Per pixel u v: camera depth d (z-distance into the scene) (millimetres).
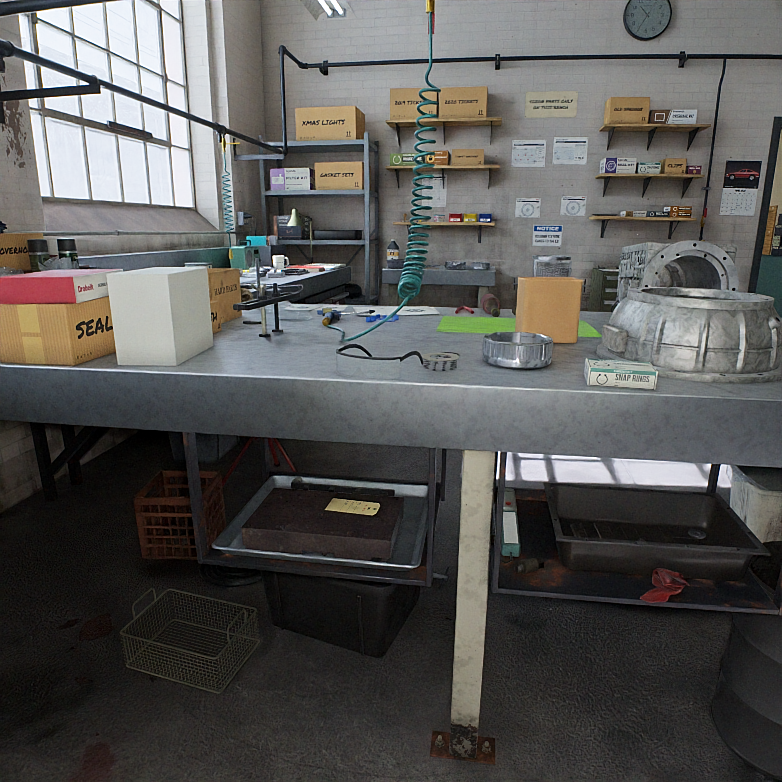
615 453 987
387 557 1169
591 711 1406
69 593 1853
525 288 1374
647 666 1554
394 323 1700
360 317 1816
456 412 1010
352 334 1515
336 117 4377
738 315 1052
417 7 4420
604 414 971
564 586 1111
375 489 1439
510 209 4751
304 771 1242
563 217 4704
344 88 4676
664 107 4354
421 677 1522
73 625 1699
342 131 4400
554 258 4105
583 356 1264
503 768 1251
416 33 4475
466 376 1081
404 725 1368
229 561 1190
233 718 1380
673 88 4307
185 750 1287
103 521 2329
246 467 2888
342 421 1049
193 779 1215
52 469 2438
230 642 1482
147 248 3377
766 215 4447
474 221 4624
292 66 4687
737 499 1980
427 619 1757
